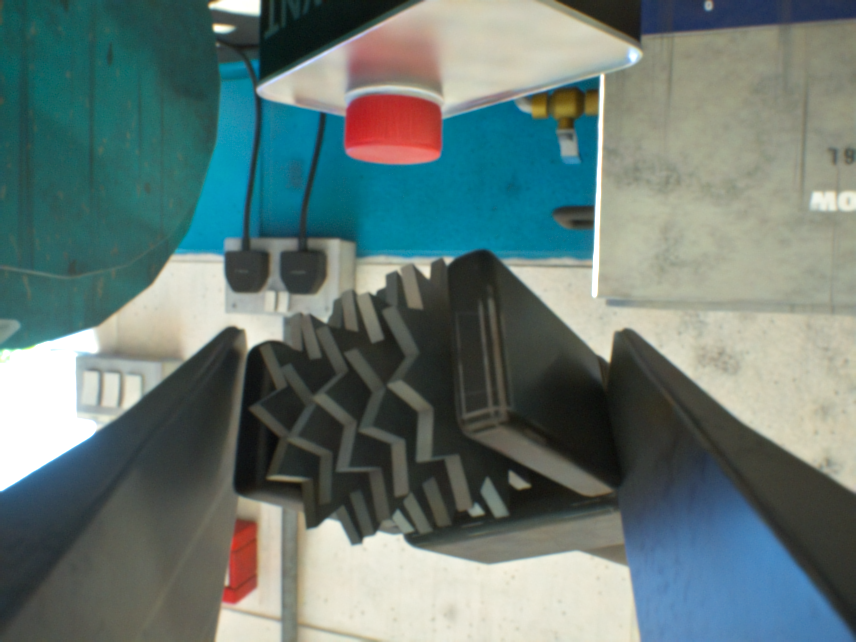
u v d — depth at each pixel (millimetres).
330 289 687
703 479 68
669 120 374
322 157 734
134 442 67
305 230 678
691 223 373
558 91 513
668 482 77
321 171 735
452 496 81
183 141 271
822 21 345
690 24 366
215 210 784
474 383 70
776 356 595
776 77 355
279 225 756
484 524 105
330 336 80
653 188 379
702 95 368
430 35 155
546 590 676
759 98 358
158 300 819
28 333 231
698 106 369
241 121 766
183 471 75
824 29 346
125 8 237
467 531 107
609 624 657
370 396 83
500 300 75
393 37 157
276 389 91
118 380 782
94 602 57
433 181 693
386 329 81
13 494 59
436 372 77
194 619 79
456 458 75
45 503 58
